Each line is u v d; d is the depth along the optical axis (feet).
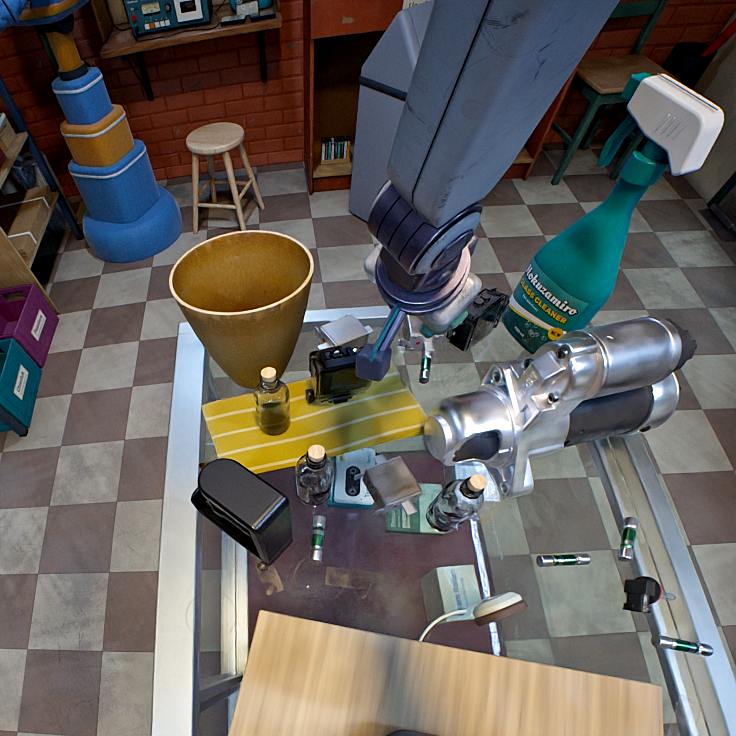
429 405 5.124
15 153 5.350
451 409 1.262
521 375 1.162
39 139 7.043
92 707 4.235
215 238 1.353
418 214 0.599
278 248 1.365
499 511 4.511
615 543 4.211
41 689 4.363
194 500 1.428
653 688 1.086
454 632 2.700
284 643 1.274
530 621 4.039
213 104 6.652
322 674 1.226
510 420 1.214
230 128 5.739
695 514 4.205
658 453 4.525
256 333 1.268
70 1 3.941
